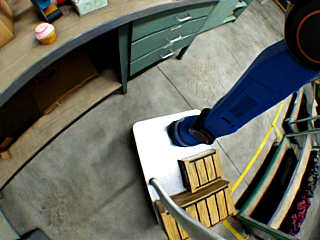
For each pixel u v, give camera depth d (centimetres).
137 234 94.8
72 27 31.1
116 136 109.3
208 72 148.7
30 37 26.6
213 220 69.7
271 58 19.1
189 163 80.6
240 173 133.7
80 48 84.9
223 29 178.8
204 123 55.0
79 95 86.8
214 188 77.4
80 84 84.9
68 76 79.0
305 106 183.0
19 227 61.7
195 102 135.4
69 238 76.7
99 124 107.4
